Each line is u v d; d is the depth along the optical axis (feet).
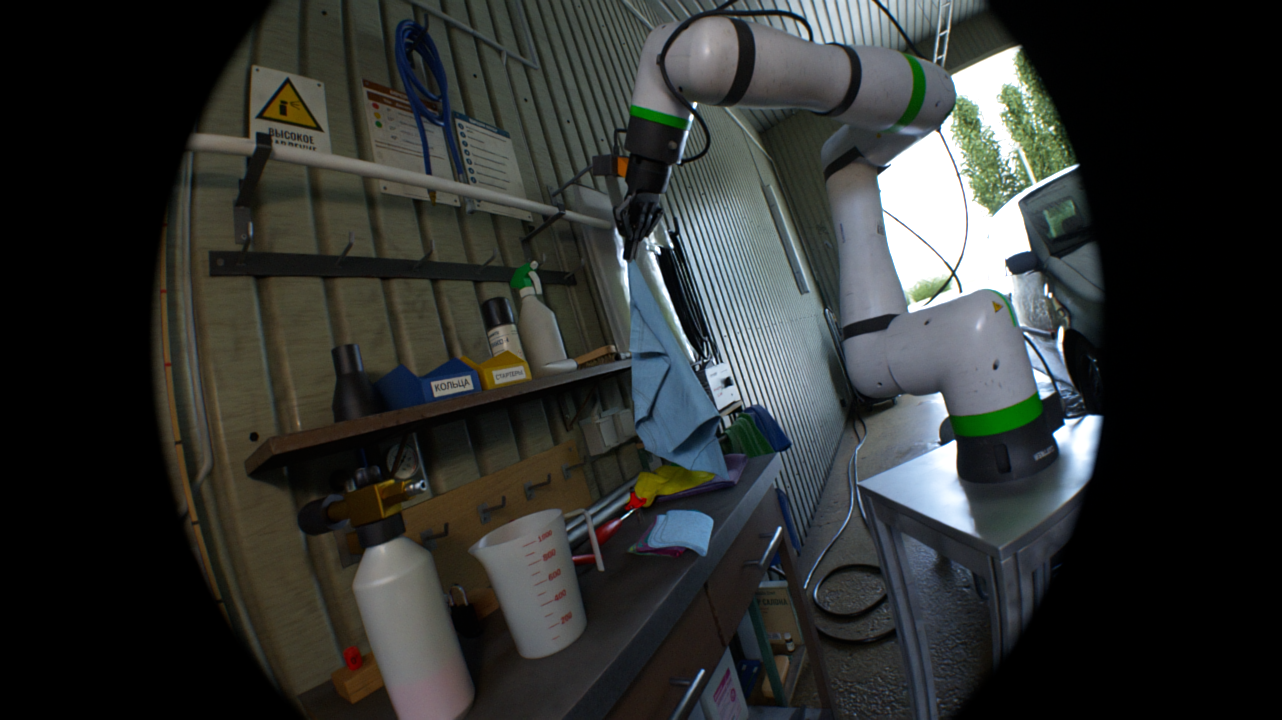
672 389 2.383
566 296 4.197
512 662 1.564
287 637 1.667
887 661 4.128
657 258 6.182
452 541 2.468
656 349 2.326
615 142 2.452
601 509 3.069
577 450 3.662
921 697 2.168
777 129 20.215
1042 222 9.604
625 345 4.204
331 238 2.472
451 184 2.756
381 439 2.146
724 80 1.647
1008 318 1.713
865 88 1.865
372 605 1.224
